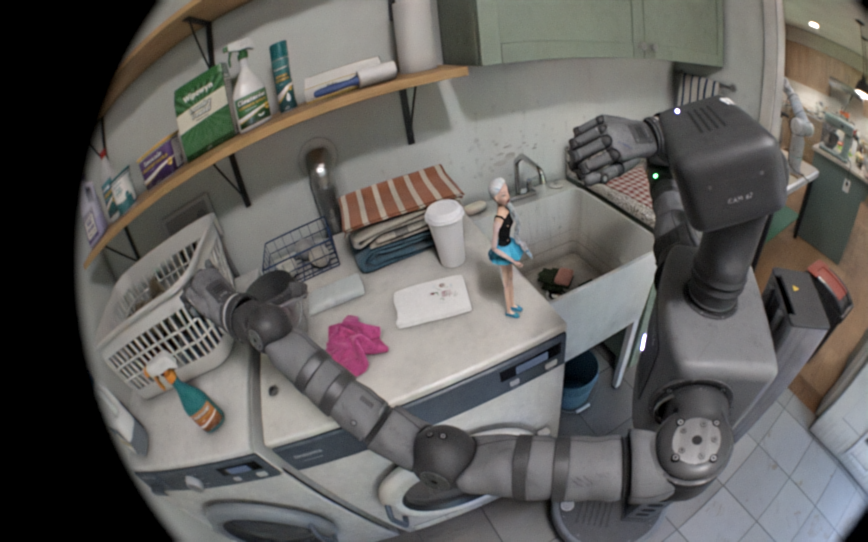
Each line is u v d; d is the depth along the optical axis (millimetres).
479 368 635
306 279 869
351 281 814
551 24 811
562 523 932
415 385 600
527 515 1135
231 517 459
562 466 289
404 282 837
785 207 2444
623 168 463
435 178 974
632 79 1418
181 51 481
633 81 1427
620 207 1268
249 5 561
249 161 848
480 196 1378
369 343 648
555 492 282
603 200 1357
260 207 944
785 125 3872
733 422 344
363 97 712
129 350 377
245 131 650
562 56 876
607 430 1429
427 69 858
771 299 371
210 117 595
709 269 336
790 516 767
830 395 1066
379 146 1076
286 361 313
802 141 1678
